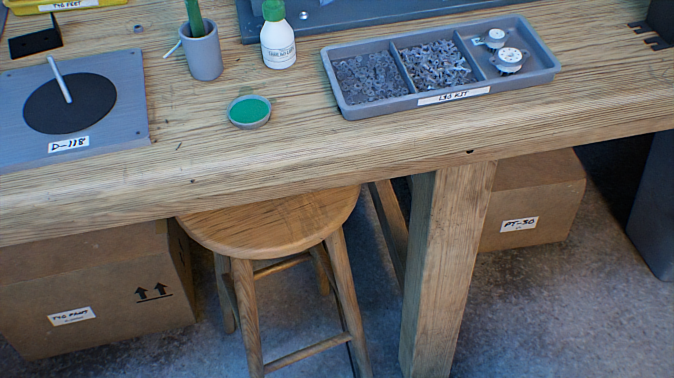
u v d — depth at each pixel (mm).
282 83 719
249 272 1016
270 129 670
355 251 1656
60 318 1390
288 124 674
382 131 662
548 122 683
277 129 669
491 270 1602
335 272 1119
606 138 812
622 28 764
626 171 1805
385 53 731
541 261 1614
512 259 1622
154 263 1328
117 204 644
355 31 780
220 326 1526
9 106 693
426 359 1282
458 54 722
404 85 698
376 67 719
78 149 645
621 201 1733
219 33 787
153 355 1482
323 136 660
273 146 653
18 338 1409
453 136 670
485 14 793
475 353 1456
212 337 1507
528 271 1596
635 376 1406
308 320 1528
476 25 748
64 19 820
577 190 1503
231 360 1466
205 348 1489
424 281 1057
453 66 715
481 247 1622
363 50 736
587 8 794
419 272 1065
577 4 800
